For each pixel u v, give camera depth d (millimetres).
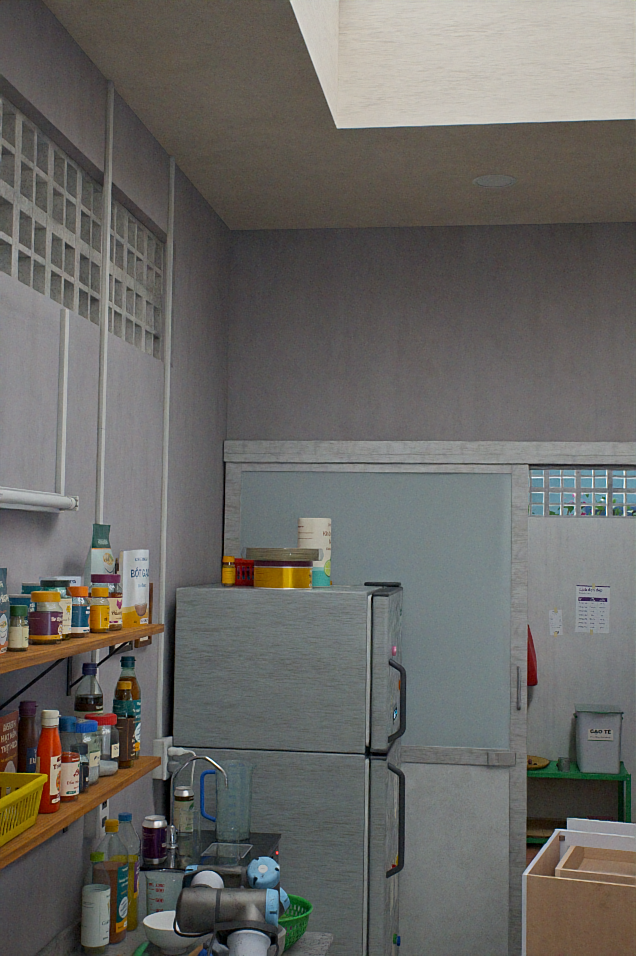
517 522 4420
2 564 2528
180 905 2109
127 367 3381
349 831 3663
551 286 4510
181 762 3746
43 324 2748
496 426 4508
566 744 7758
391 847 3864
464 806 4391
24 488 2644
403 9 3522
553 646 7805
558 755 7761
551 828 7507
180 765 3431
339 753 3686
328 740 3688
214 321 4430
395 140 3626
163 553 3718
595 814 7709
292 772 3697
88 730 2603
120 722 2805
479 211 4376
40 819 2281
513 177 3964
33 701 2465
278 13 2773
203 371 4268
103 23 2842
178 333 3925
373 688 3680
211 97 3301
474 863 4374
